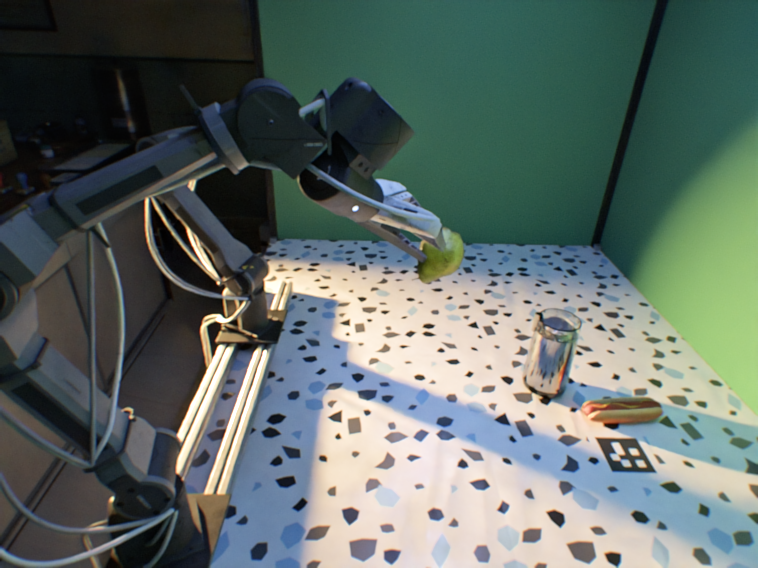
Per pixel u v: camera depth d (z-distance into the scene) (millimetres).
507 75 1307
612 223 1459
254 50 1254
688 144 1116
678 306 1139
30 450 1516
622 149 1392
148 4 2941
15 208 414
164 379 2183
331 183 420
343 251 1472
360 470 768
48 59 3074
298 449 802
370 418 868
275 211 1487
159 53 3074
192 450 767
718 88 1023
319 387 935
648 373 1003
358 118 411
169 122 3283
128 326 2169
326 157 435
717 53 1029
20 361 438
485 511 711
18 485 1465
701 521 708
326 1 1218
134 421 541
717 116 1024
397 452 802
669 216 1181
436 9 1229
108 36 3019
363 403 900
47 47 3040
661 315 1203
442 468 776
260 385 895
